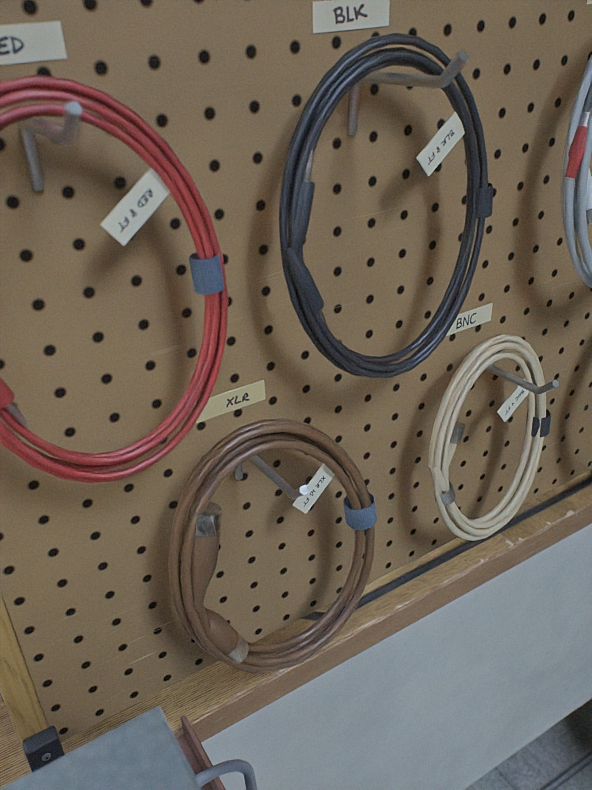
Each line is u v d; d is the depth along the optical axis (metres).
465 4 0.409
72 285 0.359
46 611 0.441
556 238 0.542
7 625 0.430
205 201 0.377
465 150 0.415
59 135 0.261
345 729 0.733
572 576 0.860
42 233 0.340
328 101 0.351
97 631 0.471
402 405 0.533
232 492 0.480
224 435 0.454
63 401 0.385
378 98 0.406
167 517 0.459
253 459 0.436
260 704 0.600
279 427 0.428
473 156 0.413
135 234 0.365
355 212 0.432
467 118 0.400
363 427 0.521
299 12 0.360
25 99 0.282
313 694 0.673
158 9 0.324
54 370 0.374
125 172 0.349
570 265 0.566
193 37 0.338
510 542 0.718
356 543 0.505
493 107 0.453
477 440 0.603
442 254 0.486
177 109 0.349
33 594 0.430
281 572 0.544
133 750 0.290
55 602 0.442
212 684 0.591
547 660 0.931
